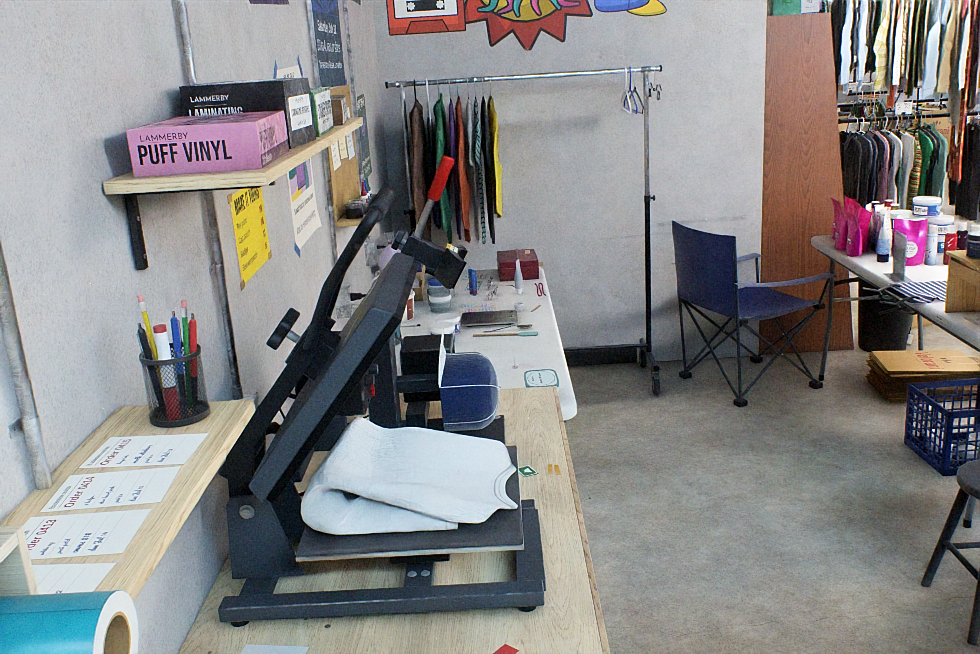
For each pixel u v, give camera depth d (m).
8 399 1.072
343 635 1.561
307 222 2.803
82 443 1.237
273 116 1.502
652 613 2.978
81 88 1.310
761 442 4.161
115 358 1.373
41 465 1.100
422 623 1.581
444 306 3.889
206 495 1.744
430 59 4.811
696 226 5.061
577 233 5.071
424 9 4.740
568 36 4.780
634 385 4.933
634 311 5.196
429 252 2.167
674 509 3.621
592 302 5.181
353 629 1.576
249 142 1.371
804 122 4.913
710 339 5.026
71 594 0.576
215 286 1.871
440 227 4.699
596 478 3.915
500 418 2.397
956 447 3.722
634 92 4.860
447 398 2.192
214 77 1.945
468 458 1.772
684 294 4.783
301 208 2.729
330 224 3.145
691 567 3.221
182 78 1.742
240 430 1.285
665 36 4.781
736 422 4.389
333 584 1.714
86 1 1.343
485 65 4.820
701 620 2.927
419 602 1.585
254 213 2.196
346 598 1.596
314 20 3.103
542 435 2.307
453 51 4.800
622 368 5.197
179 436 1.240
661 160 4.960
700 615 2.952
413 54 4.804
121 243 1.418
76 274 1.262
